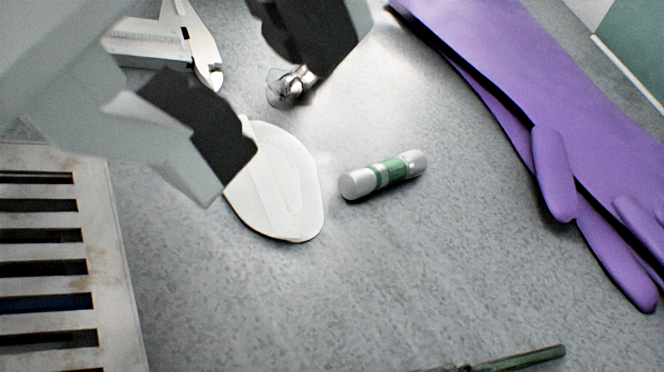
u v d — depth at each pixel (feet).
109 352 0.682
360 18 0.464
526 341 1.051
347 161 1.225
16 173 0.867
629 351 1.112
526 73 1.576
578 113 1.509
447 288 1.077
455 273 1.108
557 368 1.032
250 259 0.985
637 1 1.923
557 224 1.301
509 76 1.534
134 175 1.028
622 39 1.960
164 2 1.346
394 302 1.018
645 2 1.899
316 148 1.222
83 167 0.847
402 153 1.225
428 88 1.509
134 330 0.709
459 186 1.284
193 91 0.421
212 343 0.865
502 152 1.420
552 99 1.529
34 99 0.296
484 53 1.582
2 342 0.775
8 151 0.825
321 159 1.205
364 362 0.922
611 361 1.081
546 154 1.332
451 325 1.023
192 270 0.937
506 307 1.090
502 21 1.748
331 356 0.911
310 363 0.892
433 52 1.641
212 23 1.406
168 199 1.016
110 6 0.300
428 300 1.044
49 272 0.860
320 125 1.276
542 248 1.232
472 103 1.526
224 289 0.932
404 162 1.203
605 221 1.315
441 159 1.328
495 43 1.628
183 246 0.962
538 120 1.436
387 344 0.957
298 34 0.449
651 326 1.176
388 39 1.613
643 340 1.143
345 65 1.462
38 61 0.286
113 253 0.769
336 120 1.305
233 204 1.043
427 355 0.966
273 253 1.008
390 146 1.303
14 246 0.733
